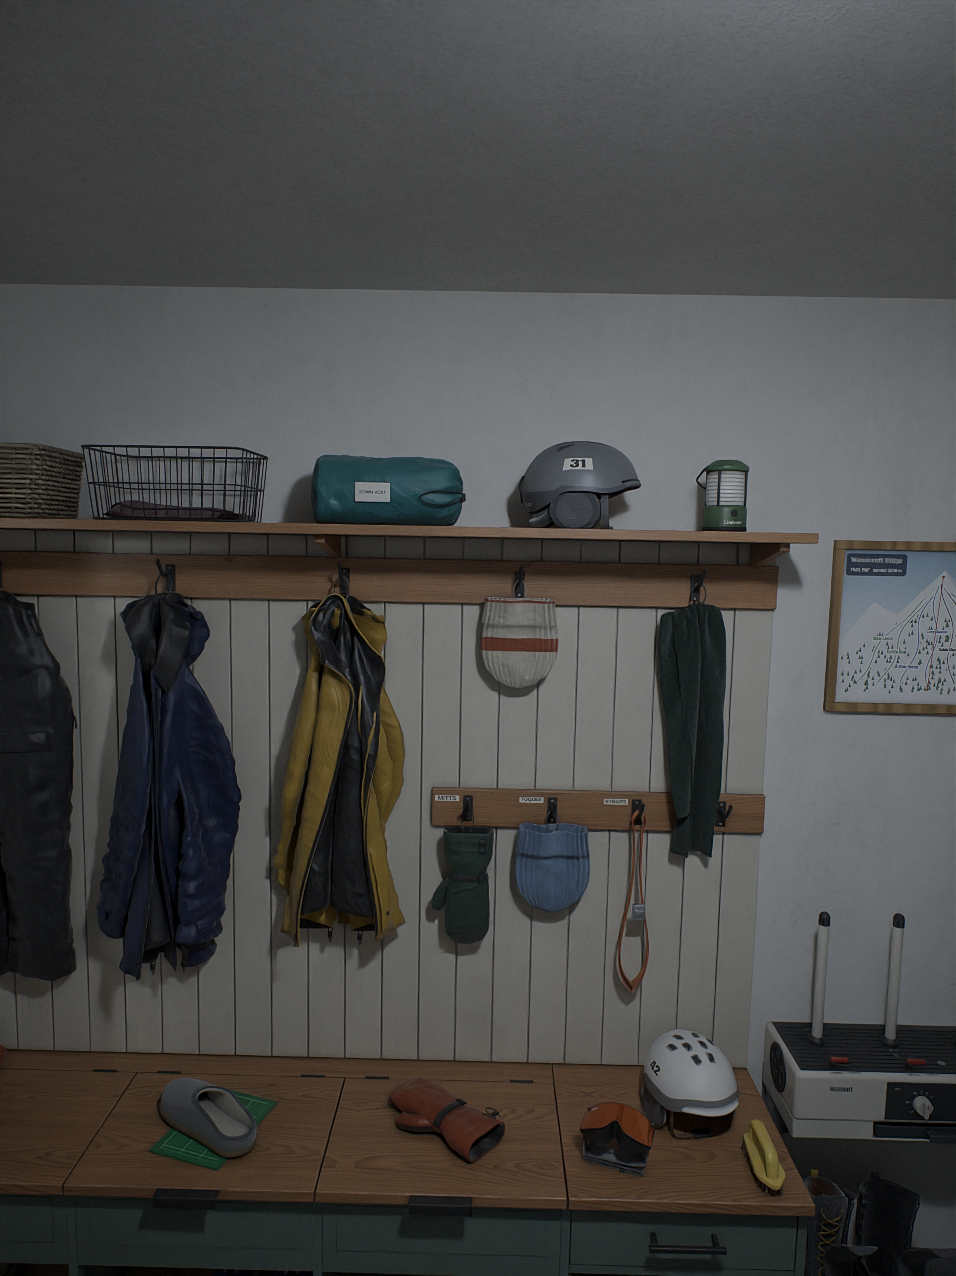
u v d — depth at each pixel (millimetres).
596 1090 2132
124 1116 2003
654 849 2170
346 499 1881
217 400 2074
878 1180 2147
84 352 2066
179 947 2189
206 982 2224
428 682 2131
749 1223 1812
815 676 2128
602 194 1465
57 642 2132
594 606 2105
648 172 1376
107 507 1960
